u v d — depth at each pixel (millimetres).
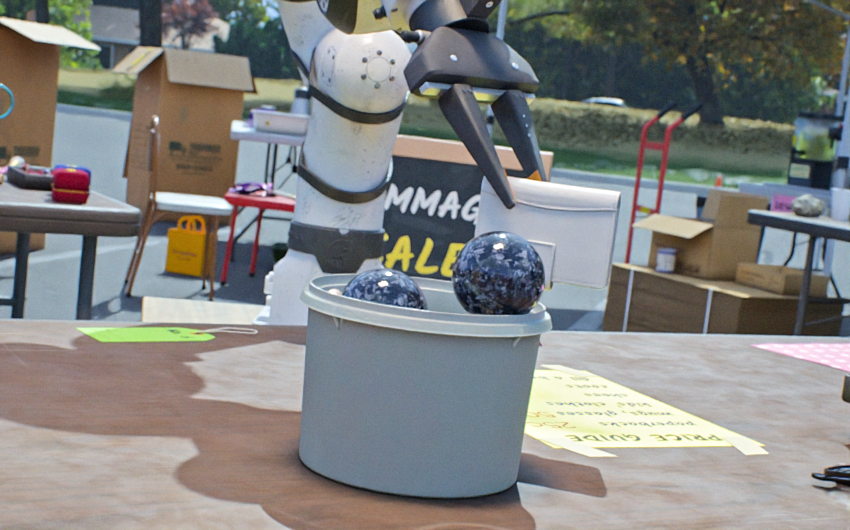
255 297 6387
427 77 1045
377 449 834
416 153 3371
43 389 1006
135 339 1232
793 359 1557
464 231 3335
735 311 5179
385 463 833
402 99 1581
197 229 9028
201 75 9132
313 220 1633
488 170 1045
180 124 9223
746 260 5690
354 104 1557
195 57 9173
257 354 1230
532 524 809
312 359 867
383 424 830
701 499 908
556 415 1115
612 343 1524
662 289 5535
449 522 794
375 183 1638
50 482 784
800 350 1627
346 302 834
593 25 35437
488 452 849
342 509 796
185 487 804
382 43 1541
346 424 841
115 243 7802
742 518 874
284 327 1386
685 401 1238
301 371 1177
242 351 1236
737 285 5510
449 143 3363
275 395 1073
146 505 762
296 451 913
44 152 7083
